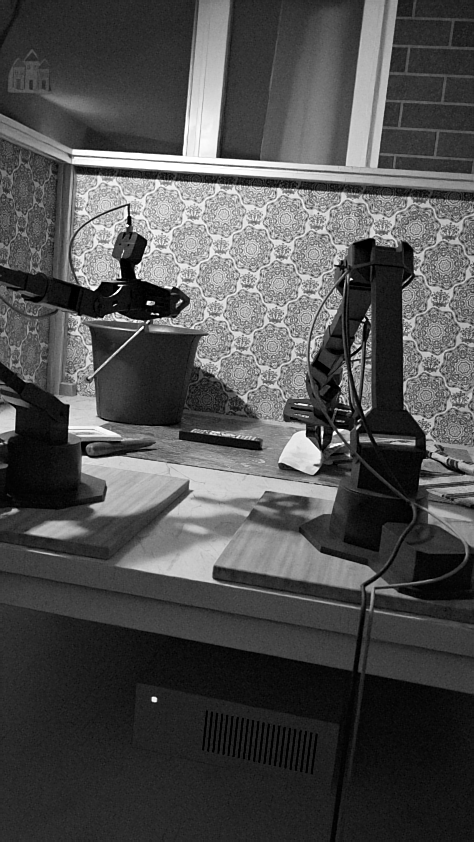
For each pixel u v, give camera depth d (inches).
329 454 60.80
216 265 82.31
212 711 55.91
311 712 55.09
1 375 41.45
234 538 40.15
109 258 84.78
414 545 35.08
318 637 35.29
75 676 67.30
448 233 76.74
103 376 72.50
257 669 60.64
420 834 51.32
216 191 81.12
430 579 34.03
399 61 84.99
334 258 79.52
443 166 85.75
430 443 78.82
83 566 36.93
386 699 68.53
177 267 83.27
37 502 41.93
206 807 51.94
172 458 60.04
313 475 58.92
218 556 39.25
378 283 42.56
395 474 40.59
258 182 80.03
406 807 53.96
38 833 48.02
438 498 55.49
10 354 77.82
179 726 56.68
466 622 33.81
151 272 83.98
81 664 69.48
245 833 49.80
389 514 38.97
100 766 55.21
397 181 75.57
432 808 54.13
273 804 52.91
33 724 59.54
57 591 37.89
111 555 37.56
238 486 53.79
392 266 42.89
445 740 62.88
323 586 34.95
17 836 47.59
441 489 57.68
